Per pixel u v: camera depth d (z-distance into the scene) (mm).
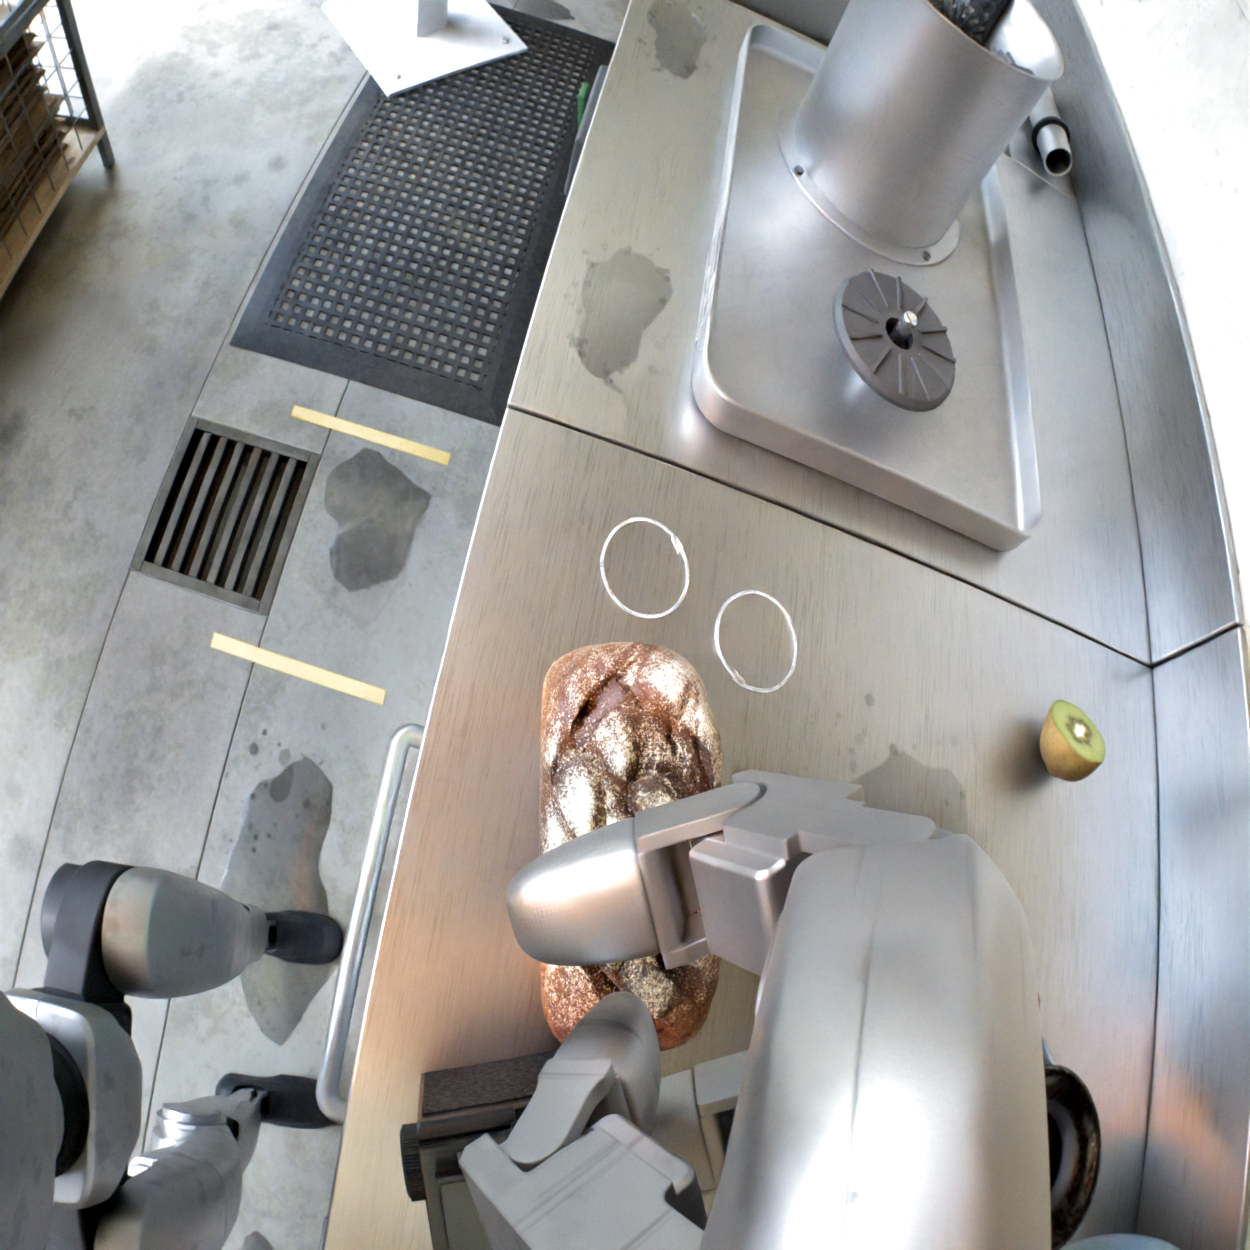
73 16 1108
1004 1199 58
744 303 550
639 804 320
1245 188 513
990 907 87
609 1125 117
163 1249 458
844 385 552
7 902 1018
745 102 631
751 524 501
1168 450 588
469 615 436
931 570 531
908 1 452
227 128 1564
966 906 87
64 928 475
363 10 1768
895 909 91
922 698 498
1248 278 510
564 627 448
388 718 1289
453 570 1395
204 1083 1038
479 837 402
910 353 529
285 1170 1033
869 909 93
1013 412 594
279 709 1244
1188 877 482
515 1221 97
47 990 454
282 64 1664
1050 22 851
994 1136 62
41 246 1356
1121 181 687
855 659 492
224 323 1418
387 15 1781
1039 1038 80
